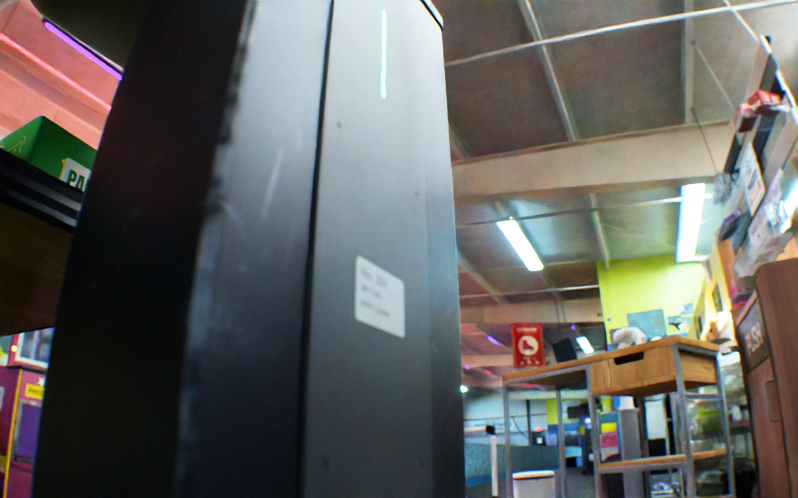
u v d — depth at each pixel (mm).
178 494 144
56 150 472
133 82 265
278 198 213
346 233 249
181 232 185
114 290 199
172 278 178
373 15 331
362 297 250
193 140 204
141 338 177
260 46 220
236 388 172
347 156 265
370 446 230
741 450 3064
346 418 219
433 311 323
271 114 219
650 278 9643
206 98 211
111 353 185
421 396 282
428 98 394
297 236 219
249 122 205
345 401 221
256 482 169
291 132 230
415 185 332
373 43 321
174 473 146
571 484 8345
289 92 234
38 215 371
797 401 1324
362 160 278
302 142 236
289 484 182
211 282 172
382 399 247
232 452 163
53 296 575
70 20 432
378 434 238
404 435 258
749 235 3965
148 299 183
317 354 211
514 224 8322
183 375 159
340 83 273
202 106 210
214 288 173
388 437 244
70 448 182
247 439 170
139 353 175
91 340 197
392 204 298
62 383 200
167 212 195
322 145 246
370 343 248
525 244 9069
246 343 181
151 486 150
